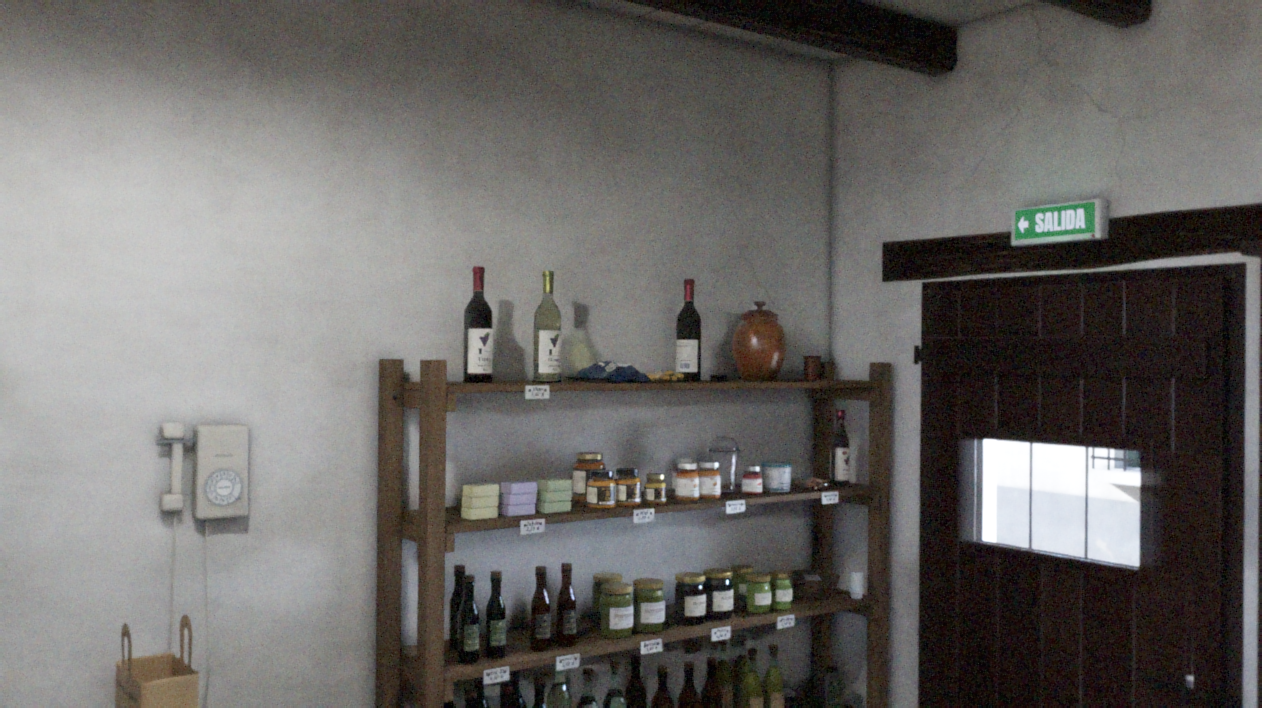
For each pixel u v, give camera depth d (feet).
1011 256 10.567
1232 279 8.888
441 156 9.674
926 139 11.445
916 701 11.462
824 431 12.193
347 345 9.168
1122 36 9.682
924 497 11.256
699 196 11.399
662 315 11.122
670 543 11.190
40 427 7.829
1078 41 10.029
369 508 9.284
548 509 9.323
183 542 8.401
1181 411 9.095
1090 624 9.741
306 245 8.962
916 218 11.533
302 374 8.945
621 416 10.832
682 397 11.279
